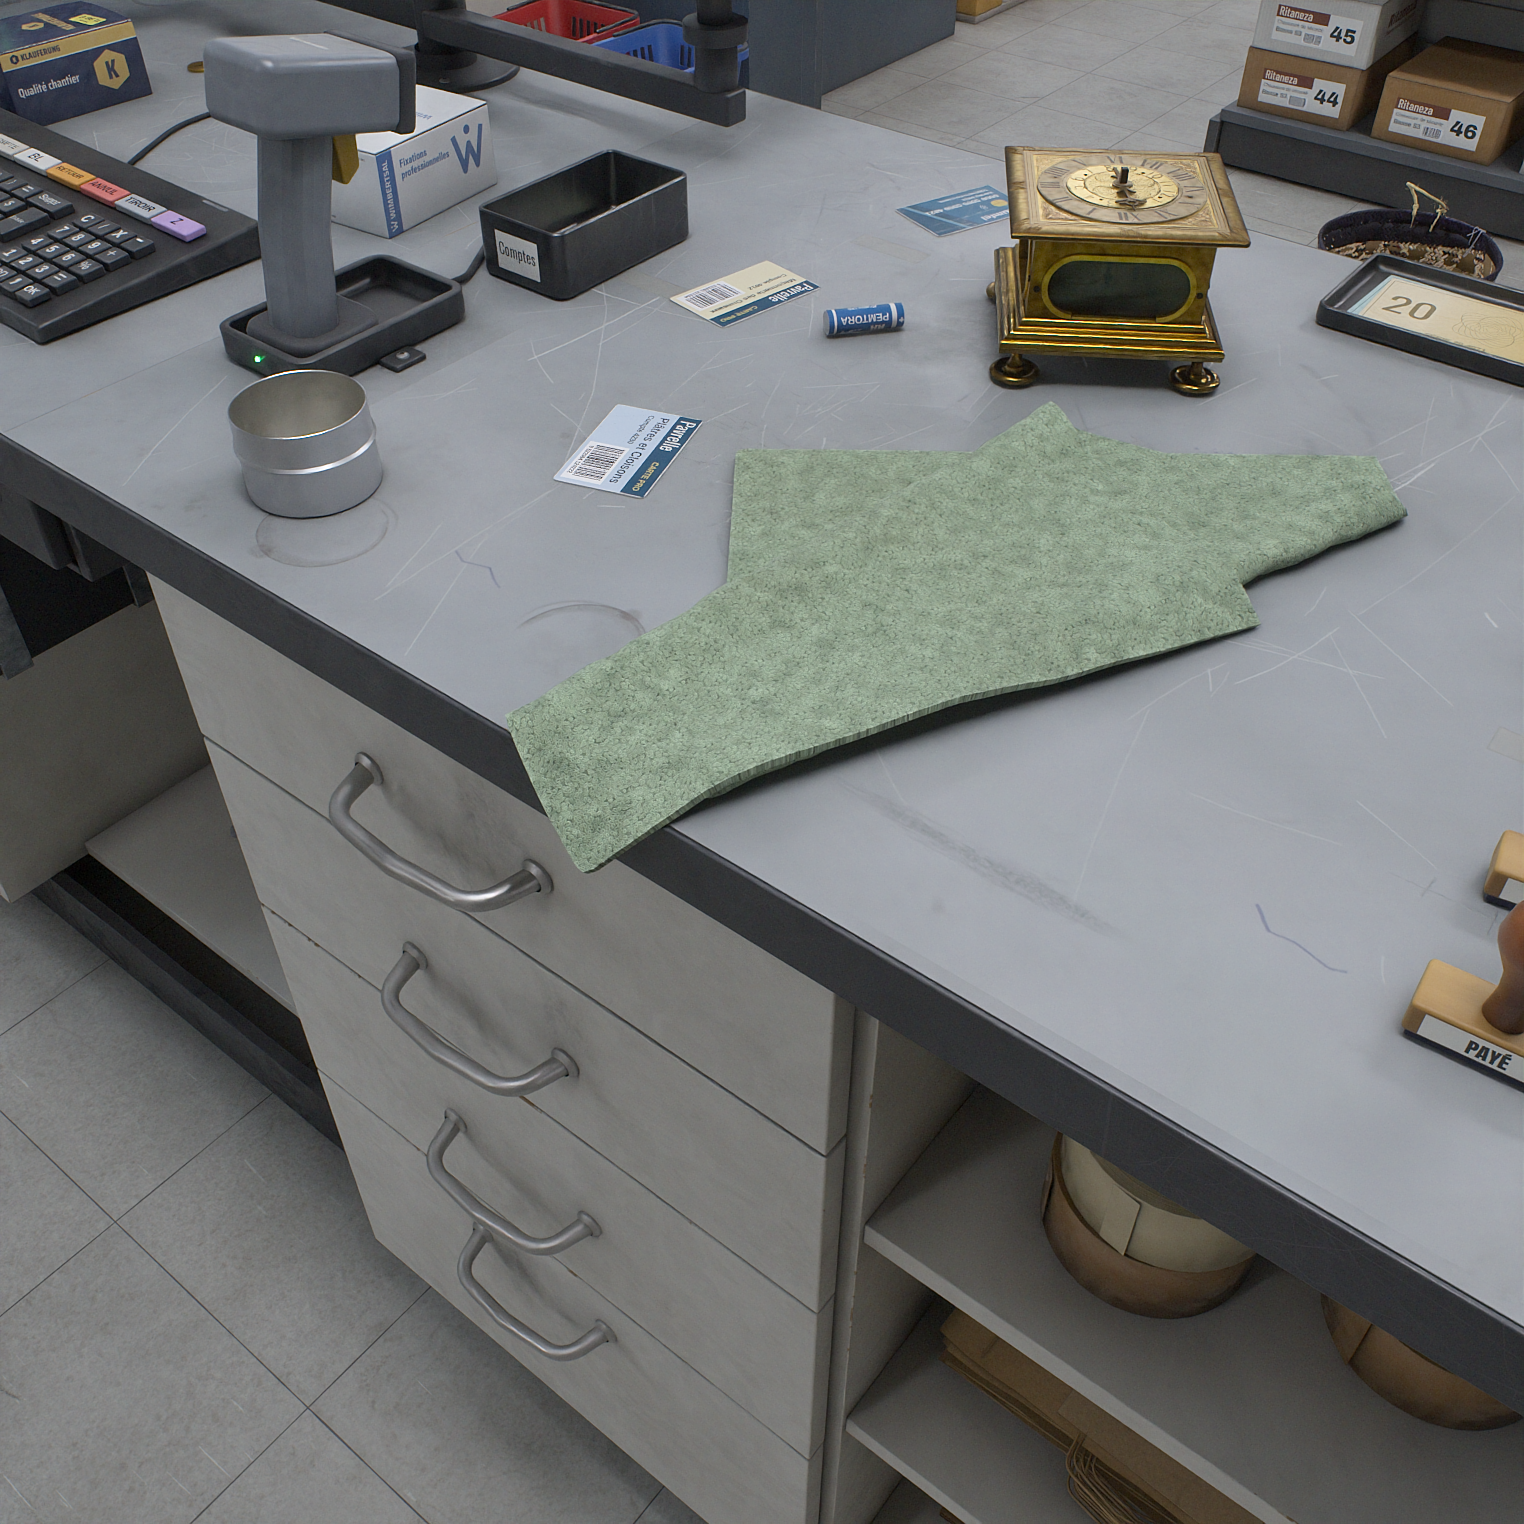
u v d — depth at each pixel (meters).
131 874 1.687
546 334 0.923
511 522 0.770
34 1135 1.561
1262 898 0.580
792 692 0.648
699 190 1.087
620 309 0.948
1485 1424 0.700
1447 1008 0.517
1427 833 0.606
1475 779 0.629
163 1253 1.462
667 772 0.617
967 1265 0.767
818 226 1.041
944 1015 0.553
